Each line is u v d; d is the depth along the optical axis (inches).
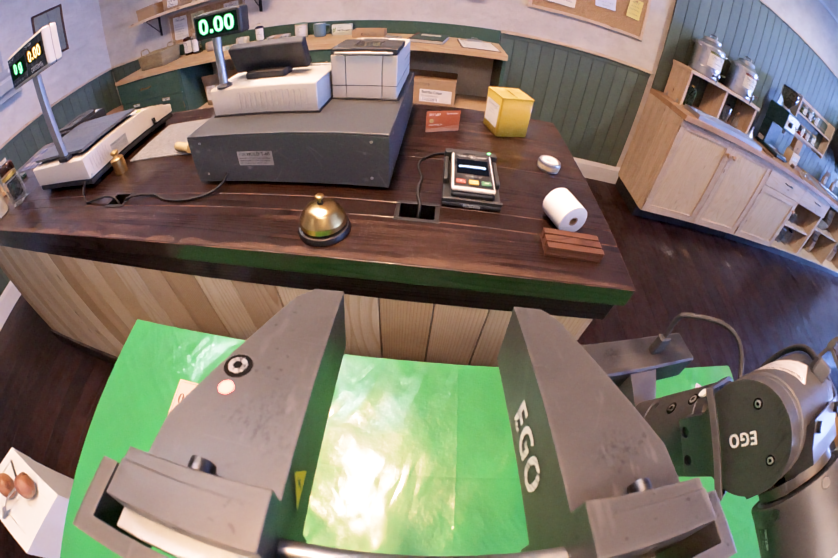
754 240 81.31
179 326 31.06
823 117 50.67
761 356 55.45
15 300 51.83
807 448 2.44
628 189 89.53
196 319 29.22
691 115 60.18
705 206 77.18
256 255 19.42
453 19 70.01
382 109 23.11
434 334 26.38
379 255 19.29
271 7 67.74
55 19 38.61
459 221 21.70
